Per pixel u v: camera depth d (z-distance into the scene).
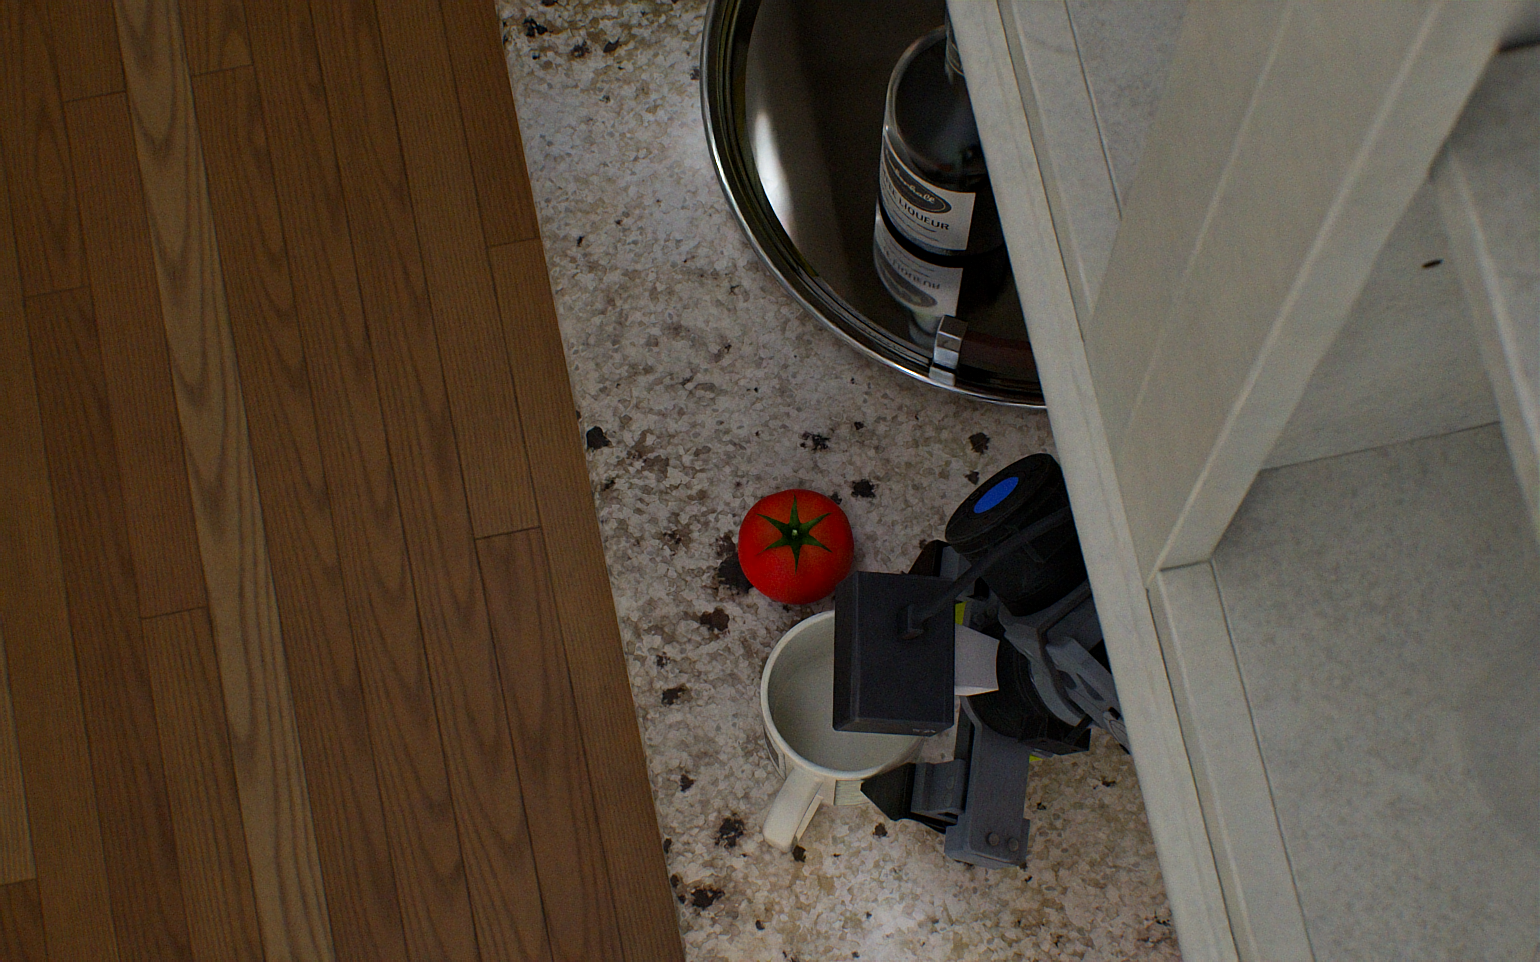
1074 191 0.971
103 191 2.508
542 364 2.462
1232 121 0.705
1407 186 0.623
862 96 1.529
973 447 1.478
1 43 2.547
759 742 1.436
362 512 2.425
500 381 2.457
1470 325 0.830
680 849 1.421
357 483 2.433
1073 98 0.981
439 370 2.460
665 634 1.451
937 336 1.423
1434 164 0.627
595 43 1.542
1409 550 0.935
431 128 2.523
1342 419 0.902
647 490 1.473
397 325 2.472
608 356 1.493
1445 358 0.859
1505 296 0.605
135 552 2.417
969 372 1.471
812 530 1.421
